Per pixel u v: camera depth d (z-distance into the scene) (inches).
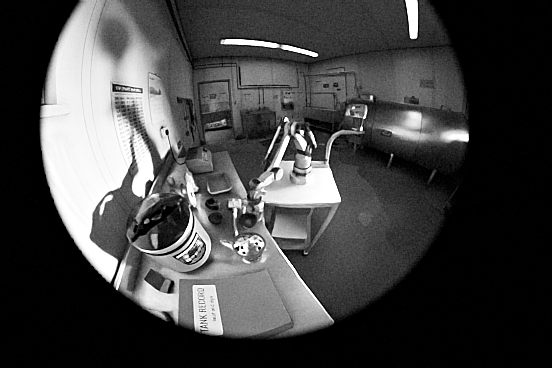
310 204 18.74
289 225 32.62
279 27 77.29
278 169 17.64
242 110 166.01
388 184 40.89
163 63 36.88
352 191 51.36
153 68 28.19
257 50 133.53
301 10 50.63
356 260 13.66
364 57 92.50
